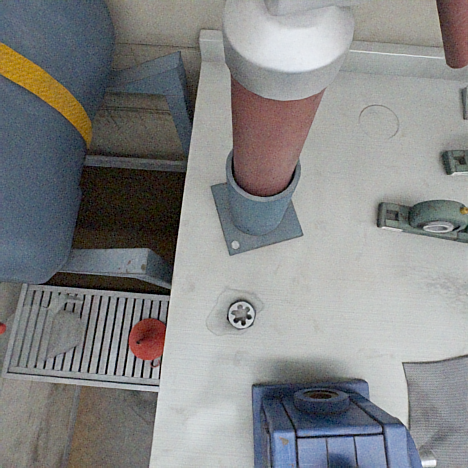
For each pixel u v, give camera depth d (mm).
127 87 550
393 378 412
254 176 279
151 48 547
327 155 493
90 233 888
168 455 385
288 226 455
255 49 147
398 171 488
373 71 530
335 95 522
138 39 529
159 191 923
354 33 488
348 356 418
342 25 149
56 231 335
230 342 421
